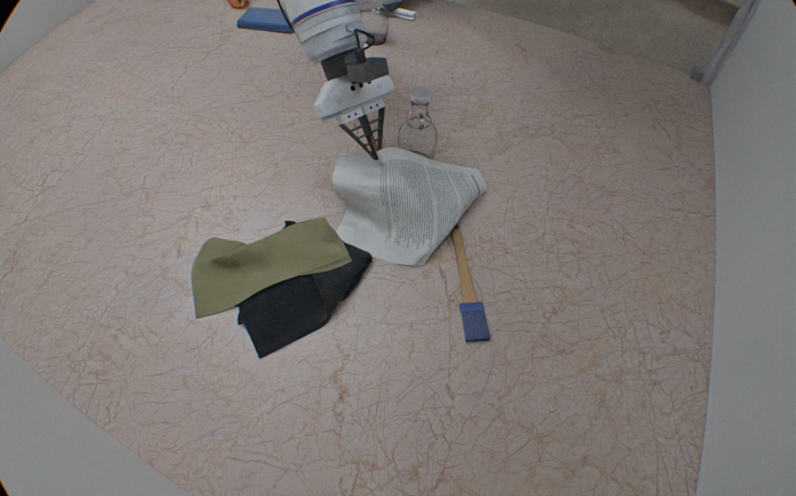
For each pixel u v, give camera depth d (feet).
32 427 0.998
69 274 1.983
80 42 3.312
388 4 3.441
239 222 2.195
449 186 2.201
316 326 1.868
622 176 2.474
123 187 2.321
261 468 1.540
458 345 1.847
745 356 1.572
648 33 5.570
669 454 1.591
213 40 3.241
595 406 1.706
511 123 2.711
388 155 2.107
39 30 3.367
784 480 1.049
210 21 3.431
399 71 3.007
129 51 3.176
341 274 1.954
